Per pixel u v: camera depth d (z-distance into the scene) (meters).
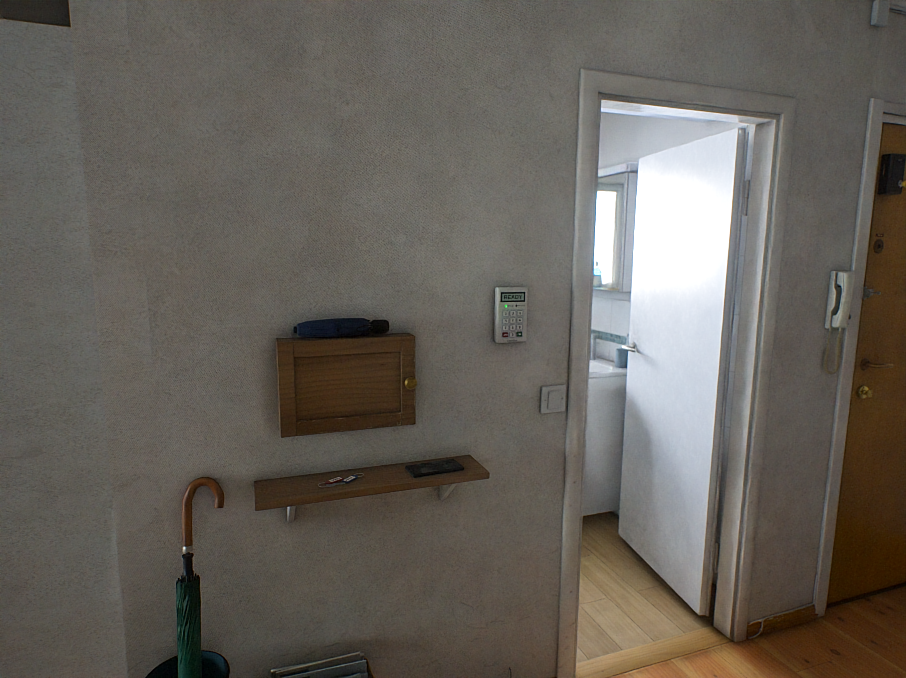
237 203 1.389
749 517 2.137
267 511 1.523
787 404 2.138
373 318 1.546
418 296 1.581
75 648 1.520
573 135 1.673
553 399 1.763
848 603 2.462
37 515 1.444
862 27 1.996
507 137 1.603
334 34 1.409
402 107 1.491
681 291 2.383
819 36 1.935
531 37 1.585
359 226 1.498
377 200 1.504
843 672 2.054
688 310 2.337
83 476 1.467
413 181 1.530
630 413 2.830
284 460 1.519
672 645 2.175
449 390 1.655
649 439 2.658
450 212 1.578
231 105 1.354
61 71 1.329
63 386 1.423
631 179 2.854
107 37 1.251
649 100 1.744
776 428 2.136
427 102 1.512
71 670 1.525
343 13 1.409
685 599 2.402
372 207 1.502
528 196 1.651
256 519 1.516
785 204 1.973
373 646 1.690
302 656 1.618
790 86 1.924
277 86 1.382
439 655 1.773
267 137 1.391
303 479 1.509
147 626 1.460
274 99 1.384
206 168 1.355
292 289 1.463
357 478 1.518
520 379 1.730
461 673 1.811
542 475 1.808
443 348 1.629
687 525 2.376
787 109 1.916
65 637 1.508
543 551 1.852
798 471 2.212
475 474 1.554
